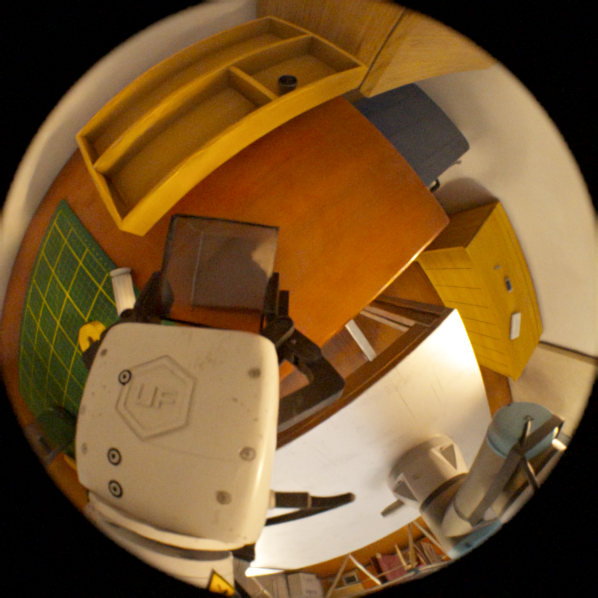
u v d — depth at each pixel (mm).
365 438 265
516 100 284
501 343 805
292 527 271
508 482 88
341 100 230
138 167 158
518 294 742
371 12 93
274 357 108
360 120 235
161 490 54
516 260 728
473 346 1076
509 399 1377
